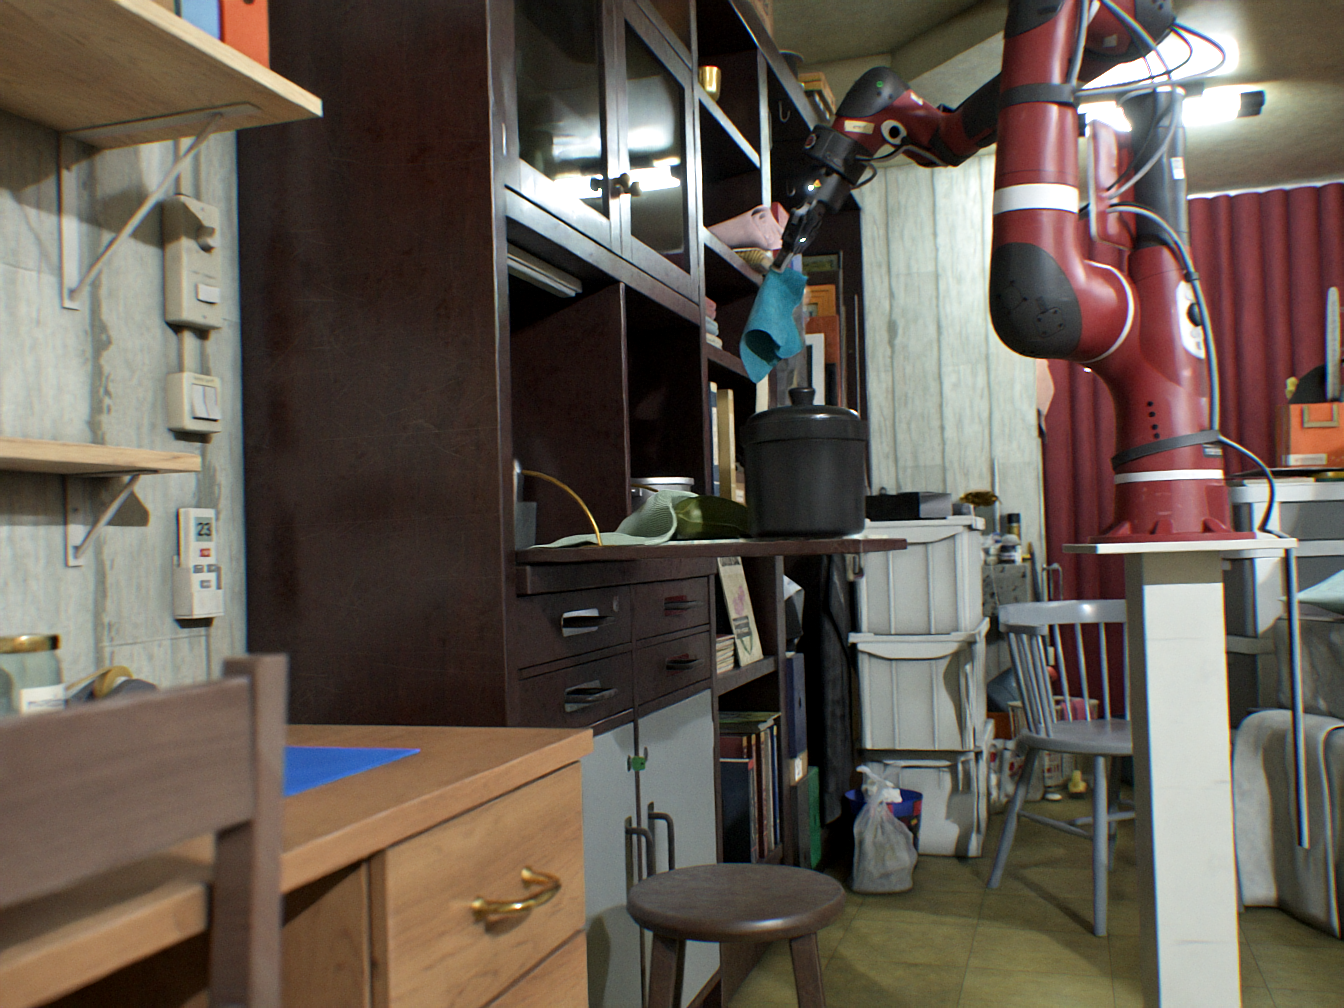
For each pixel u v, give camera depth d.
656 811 2.164
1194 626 1.645
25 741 0.551
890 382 5.557
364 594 1.671
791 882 1.797
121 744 0.609
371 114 1.680
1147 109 1.681
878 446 5.568
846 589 3.716
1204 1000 1.633
